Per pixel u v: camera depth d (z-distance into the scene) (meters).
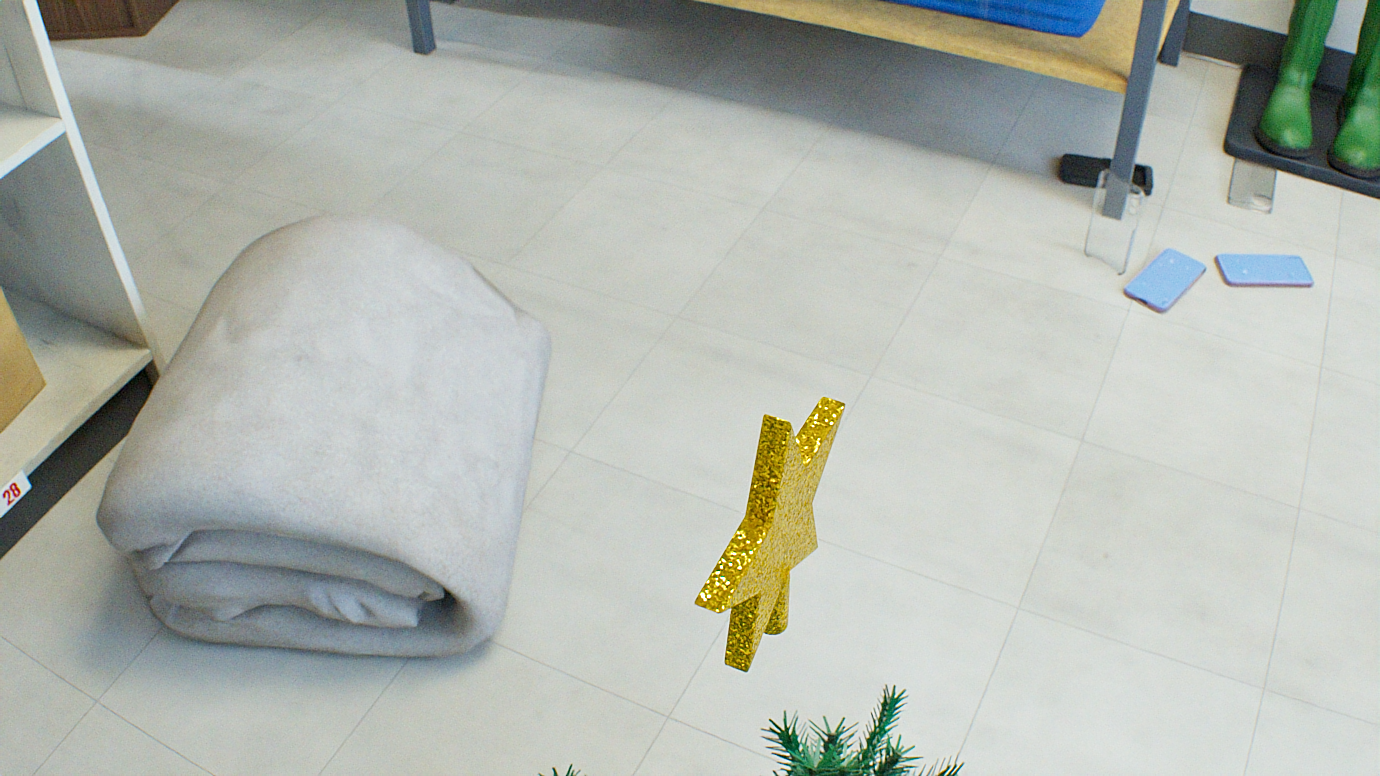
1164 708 1.318
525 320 1.635
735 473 1.602
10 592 1.459
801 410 1.685
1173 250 1.921
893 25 1.993
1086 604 1.431
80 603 1.448
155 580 1.332
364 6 2.665
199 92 2.407
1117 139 1.905
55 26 2.630
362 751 1.302
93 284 1.592
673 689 1.361
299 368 1.319
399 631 1.374
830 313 1.835
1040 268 1.908
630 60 2.426
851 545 1.509
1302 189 2.071
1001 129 2.213
